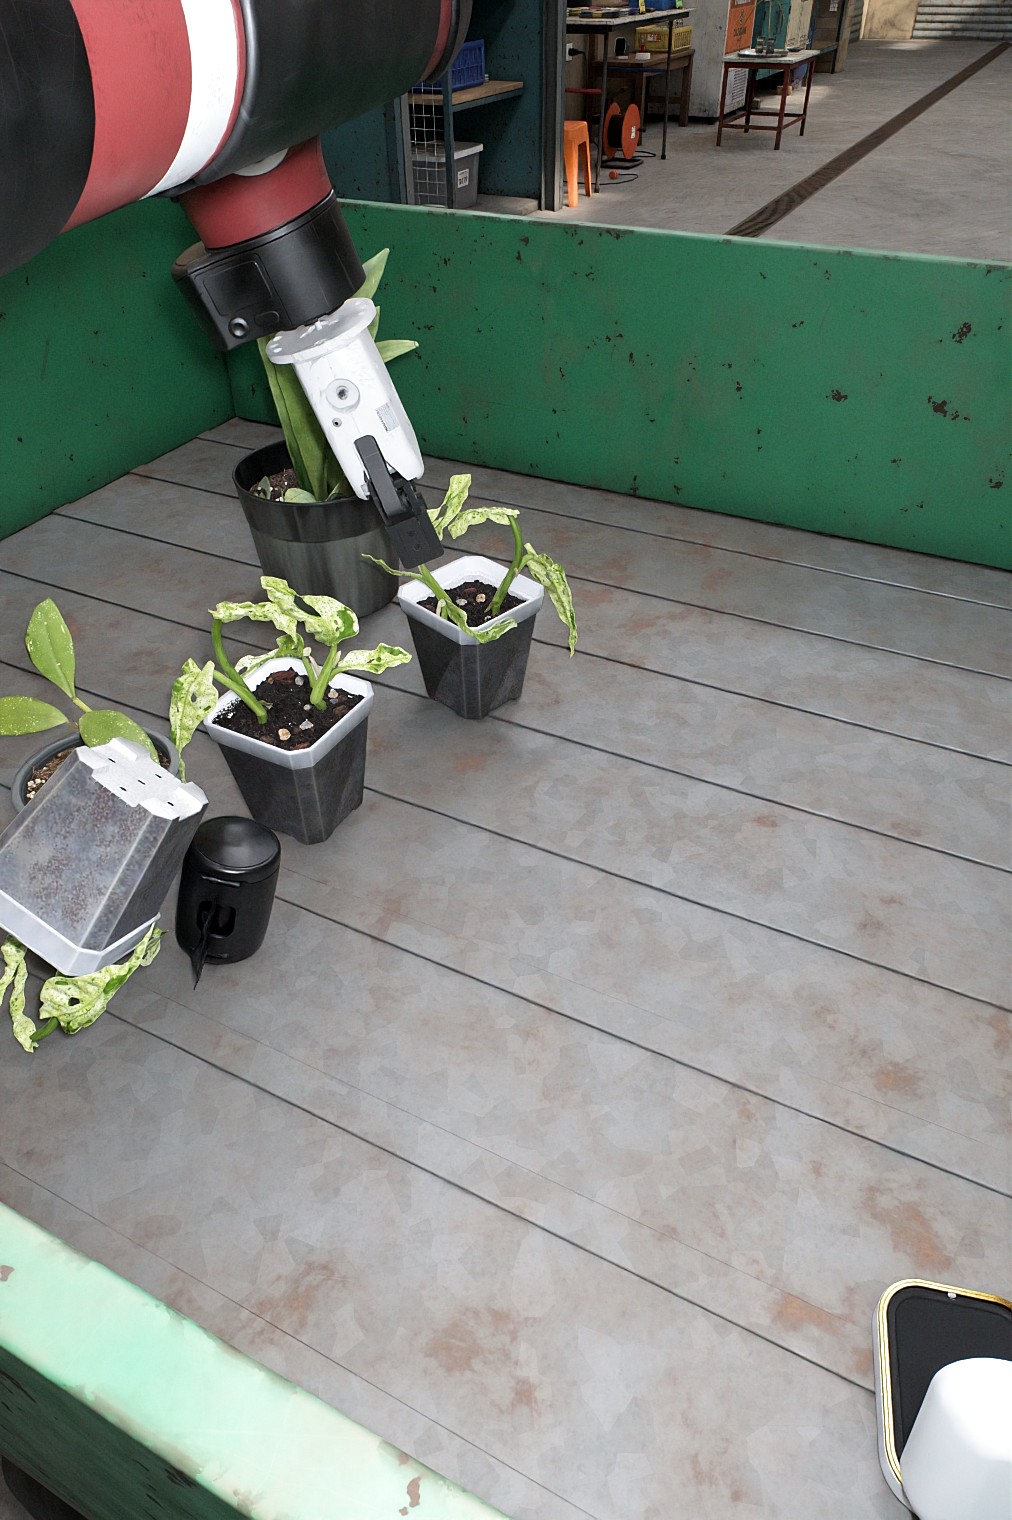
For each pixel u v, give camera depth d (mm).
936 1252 480
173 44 255
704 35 6740
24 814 523
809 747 778
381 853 695
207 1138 531
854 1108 536
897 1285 452
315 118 351
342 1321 460
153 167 273
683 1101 544
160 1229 494
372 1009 594
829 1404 431
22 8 205
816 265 903
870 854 688
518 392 1113
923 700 824
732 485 1061
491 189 5059
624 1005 590
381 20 362
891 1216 494
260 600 963
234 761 671
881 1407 417
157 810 520
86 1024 528
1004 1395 337
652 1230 487
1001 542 969
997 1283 469
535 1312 462
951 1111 537
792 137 6583
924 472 964
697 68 6868
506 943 631
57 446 1094
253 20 283
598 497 1129
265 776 664
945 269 859
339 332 610
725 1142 525
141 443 1199
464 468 1195
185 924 598
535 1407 432
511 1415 430
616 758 771
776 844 696
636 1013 585
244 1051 569
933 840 693
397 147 3680
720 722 805
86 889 519
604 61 4925
